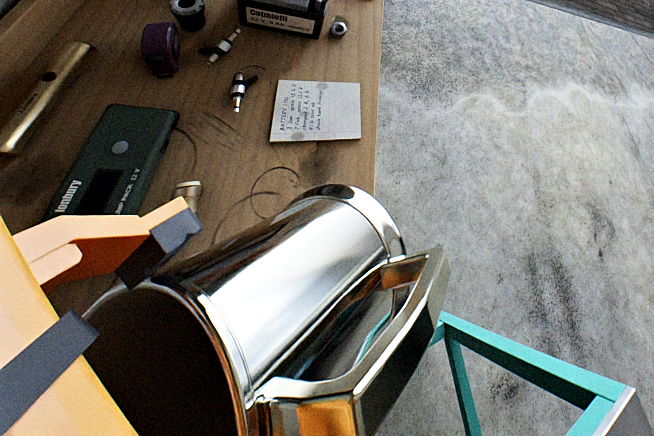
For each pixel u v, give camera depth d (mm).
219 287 83
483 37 1967
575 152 1696
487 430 780
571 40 2458
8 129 271
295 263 106
